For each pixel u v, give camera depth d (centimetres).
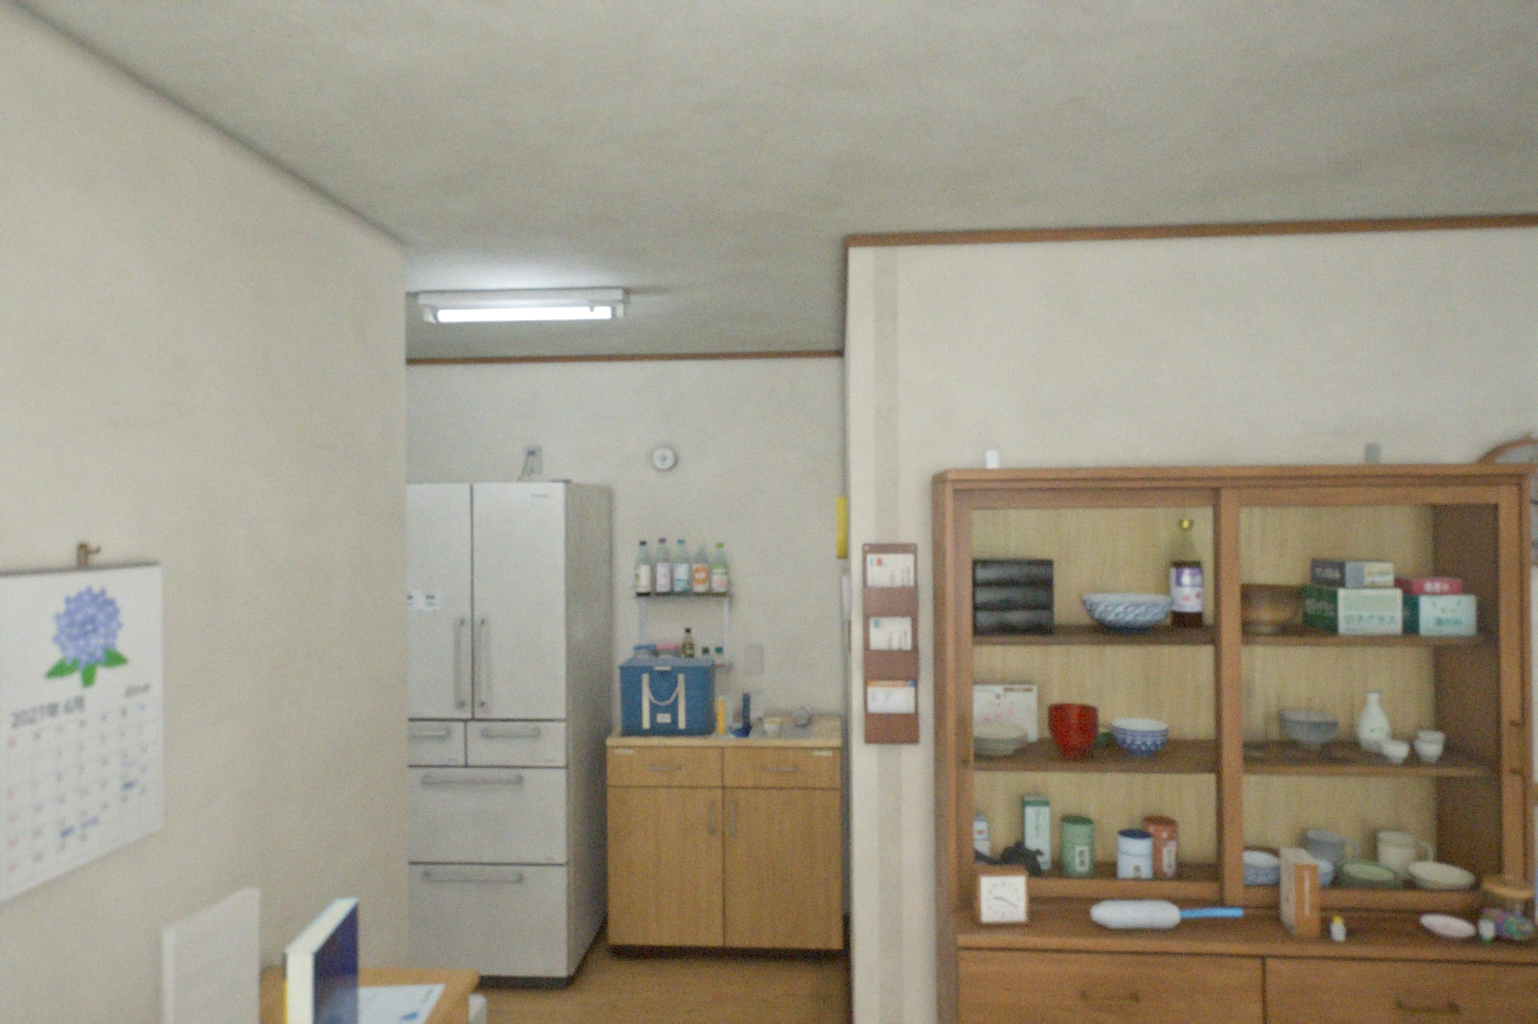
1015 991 208.6
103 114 156.7
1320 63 161.7
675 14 143.8
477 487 373.5
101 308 155.7
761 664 442.2
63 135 148.6
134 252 163.1
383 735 249.5
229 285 188.1
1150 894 224.0
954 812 223.8
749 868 392.8
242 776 191.0
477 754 373.3
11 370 138.8
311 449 216.6
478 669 368.1
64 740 146.3
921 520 257.4
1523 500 215.6
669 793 395.0
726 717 401.4
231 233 189.0
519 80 165.1
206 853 180.2
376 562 246.3
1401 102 177.6
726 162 204.0
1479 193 229.3
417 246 265.7
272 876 200.8
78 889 150.3
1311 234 250.8
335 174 209.7
